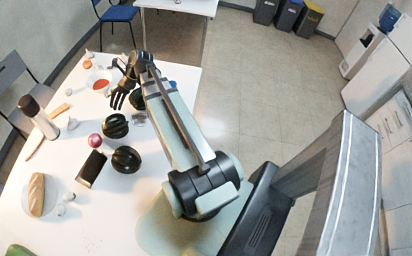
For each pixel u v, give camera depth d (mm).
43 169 672
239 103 2021
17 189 596
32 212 528
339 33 3323
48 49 1606
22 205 556
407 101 1354
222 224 506
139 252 592
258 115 1974
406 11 1658
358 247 191
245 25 3039
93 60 1063
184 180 376
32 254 465
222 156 423
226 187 390
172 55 2289
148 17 2754
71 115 838
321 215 226
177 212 375
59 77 1853
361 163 267
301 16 2993
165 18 2791
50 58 1677
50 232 551
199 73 1120
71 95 900
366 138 300
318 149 377
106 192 686
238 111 1960
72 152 742
